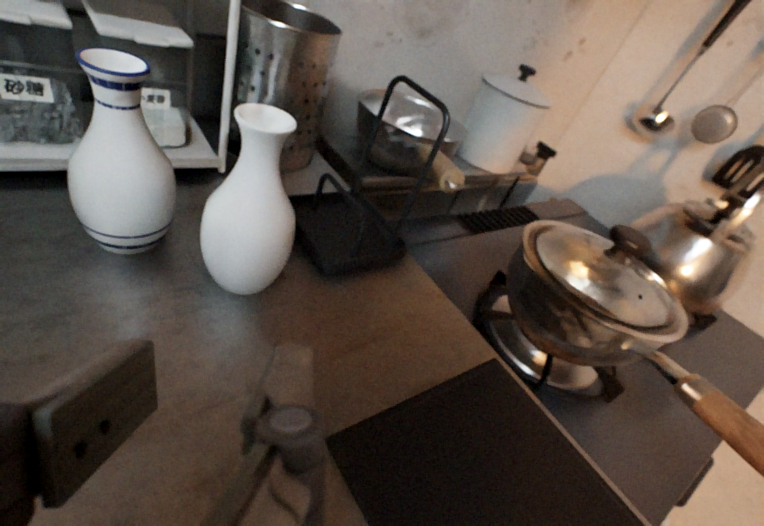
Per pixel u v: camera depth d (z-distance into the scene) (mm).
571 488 277
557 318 408
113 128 258
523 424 305
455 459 267
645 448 435
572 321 398
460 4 625
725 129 811
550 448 296
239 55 402
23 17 281
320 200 438
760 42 759
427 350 334
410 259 421
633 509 282
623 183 964
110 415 111
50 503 94
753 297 819
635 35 902
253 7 439
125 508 197
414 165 570
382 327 338
